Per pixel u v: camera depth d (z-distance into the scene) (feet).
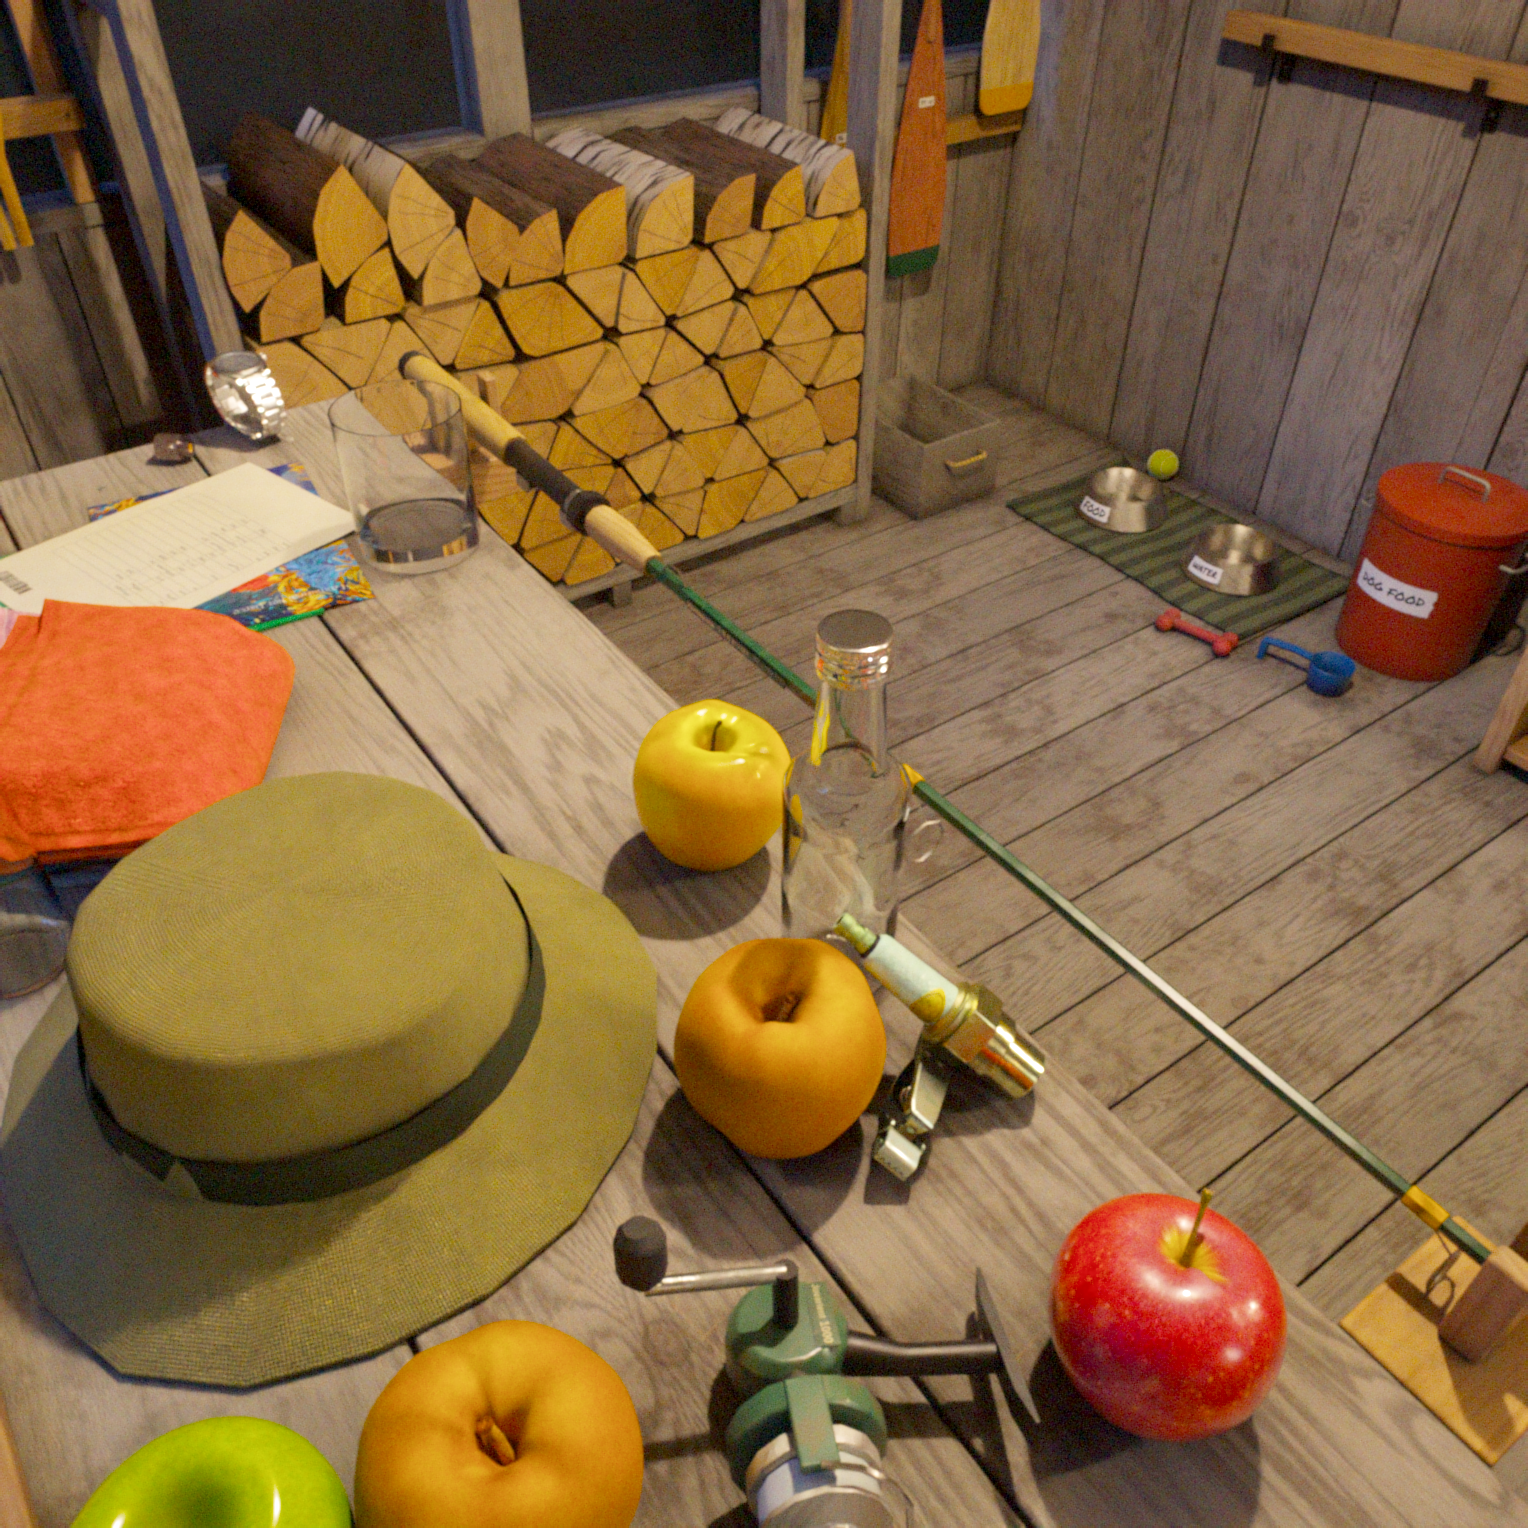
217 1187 1.464
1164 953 5.816
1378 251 7.487
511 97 7.143
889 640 1.479
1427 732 7.057
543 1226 1.557
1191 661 7.560
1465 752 6.931
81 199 6.203
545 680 2.446
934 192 8.924
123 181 6.035
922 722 7.102
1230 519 8.786
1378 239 7.461
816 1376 1.281
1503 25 6.520
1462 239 7.075
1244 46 7.694
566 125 7.394
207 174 6.609
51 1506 1.335
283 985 1.450
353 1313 1.458
